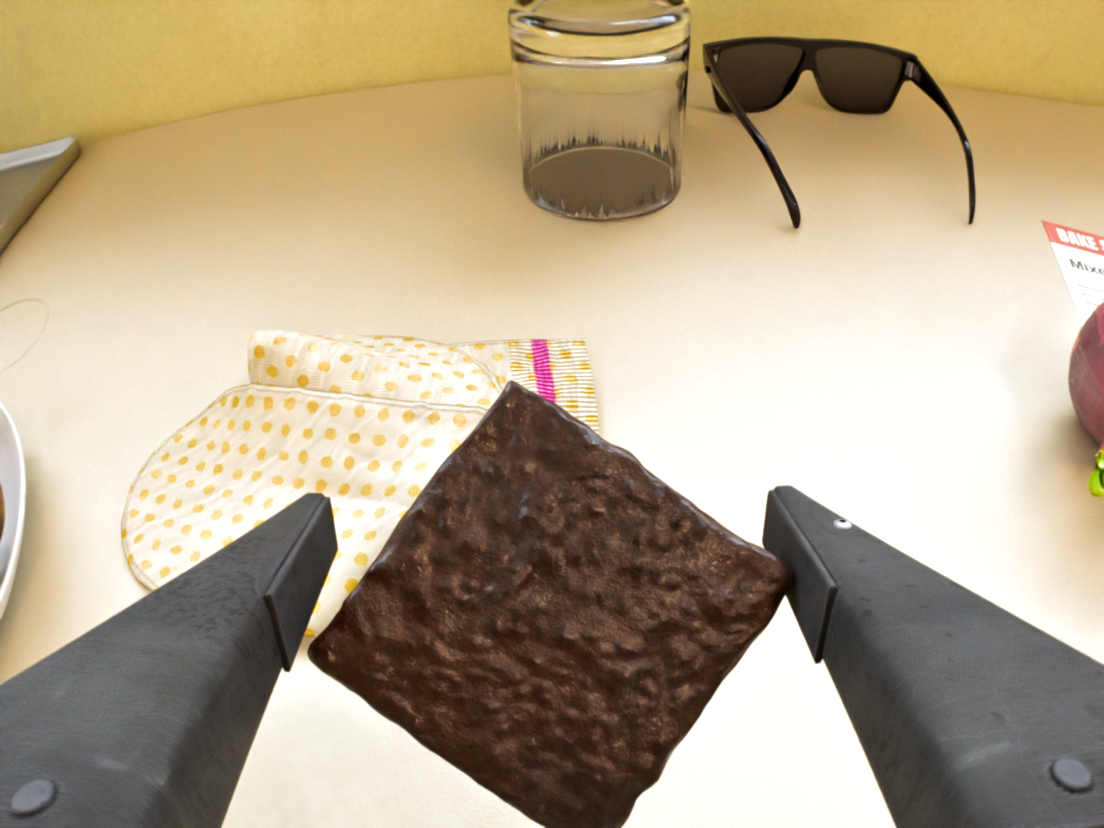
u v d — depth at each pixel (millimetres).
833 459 262
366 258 354
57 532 249
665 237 355
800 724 197
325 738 199
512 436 120
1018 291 324
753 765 190
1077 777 58
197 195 412
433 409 259
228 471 264
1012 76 493
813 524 120
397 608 114
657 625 115
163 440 280
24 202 414
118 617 90
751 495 254
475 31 481
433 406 260
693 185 387
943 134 435
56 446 279
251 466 263
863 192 382
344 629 112
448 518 117
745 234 355
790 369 293
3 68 449
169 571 235
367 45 483
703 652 114
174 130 486
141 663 81
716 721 200
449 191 391
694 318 315
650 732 111
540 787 108
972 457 259
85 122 496
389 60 493
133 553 240
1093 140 448
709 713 202
